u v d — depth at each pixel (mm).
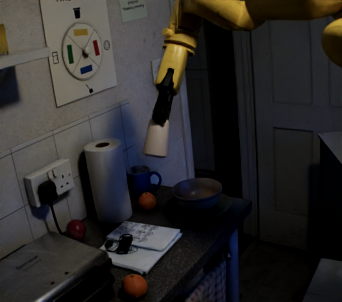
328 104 2126
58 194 1152
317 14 671
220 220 1197
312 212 2395
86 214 1304
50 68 1125
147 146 935
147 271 990
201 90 3465
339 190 1642
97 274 874
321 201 1957
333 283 879
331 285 874
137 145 1503
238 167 3504
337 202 1680
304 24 2063
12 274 856
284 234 2561
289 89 2242
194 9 866
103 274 862
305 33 2078
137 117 1486
